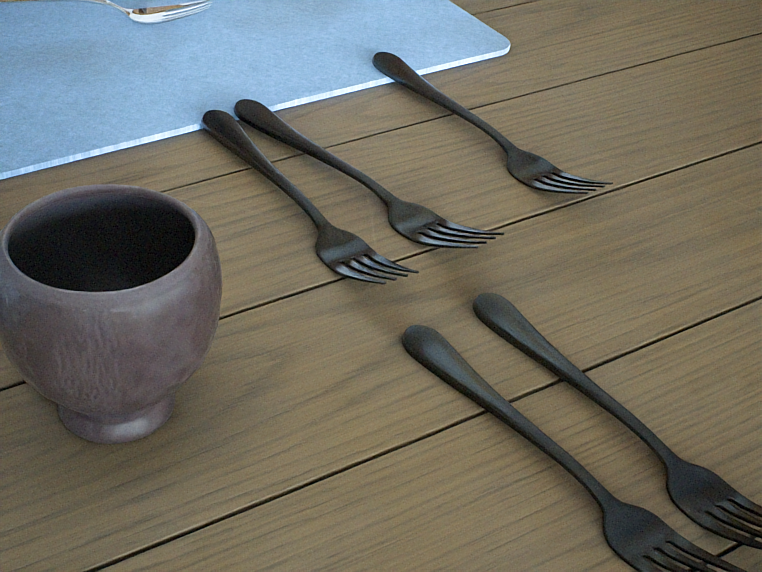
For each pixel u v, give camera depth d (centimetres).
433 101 73.5
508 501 48.5
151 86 73.4
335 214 64.2
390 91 75.4
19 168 65.3
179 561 45.2
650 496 49.1
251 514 47.2
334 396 52.9
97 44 77.5
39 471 48.4
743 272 62.0
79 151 67.1
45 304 43.7
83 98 71.8
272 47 78.5
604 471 50.1
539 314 58.3
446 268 60.9
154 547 45.9
